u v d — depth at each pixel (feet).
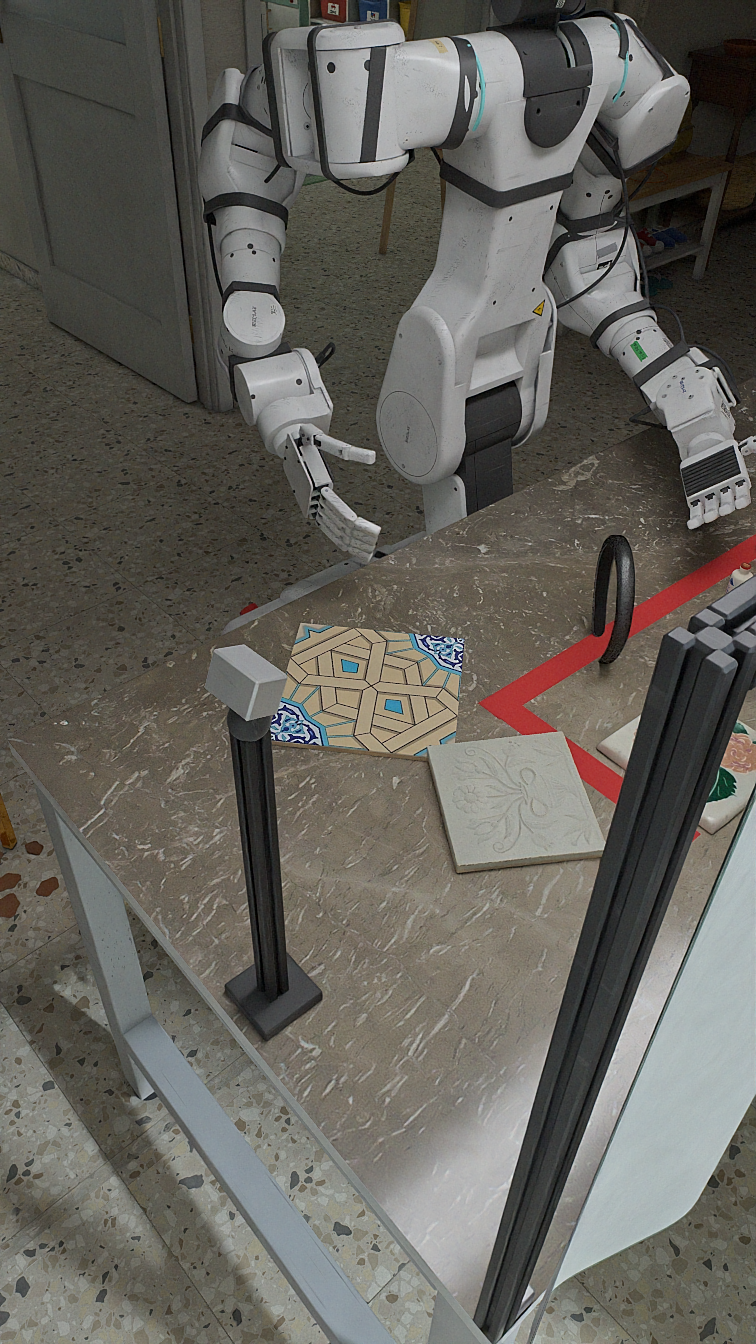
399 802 3.273
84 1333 4.312
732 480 4.147
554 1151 1.483
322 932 2.894
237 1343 4.295
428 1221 2.312
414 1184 2.373
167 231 9.635
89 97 9.588
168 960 5.695
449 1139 2.454
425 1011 2.712
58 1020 5.405
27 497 9.374
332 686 3.654
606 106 3.979
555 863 3.098
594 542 4.444
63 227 11.193
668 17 12.462
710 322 12.864
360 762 3.405
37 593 8.261
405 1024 2.682
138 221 10.013
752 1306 4.440
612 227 4.885
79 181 10.499
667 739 0.942
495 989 2.766
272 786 2.149
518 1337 4.333
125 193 9.959
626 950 1.117
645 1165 1.846
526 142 3.752
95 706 3.587
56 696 7.329
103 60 9.154
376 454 10.115
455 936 2.892
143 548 8.781
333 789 3.310
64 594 8.258
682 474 4.331
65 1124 4.985
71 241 11.202
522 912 2.959
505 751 3.364
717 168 12.857
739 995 1.443
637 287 4.947
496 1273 1.919
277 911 2.445
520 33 3.564
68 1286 4.447
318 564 8.651
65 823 3.459
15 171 12.318
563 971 2.813
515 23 3.643
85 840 3.158
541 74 3.595
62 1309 4.379
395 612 4.035
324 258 14.356
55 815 3.537
